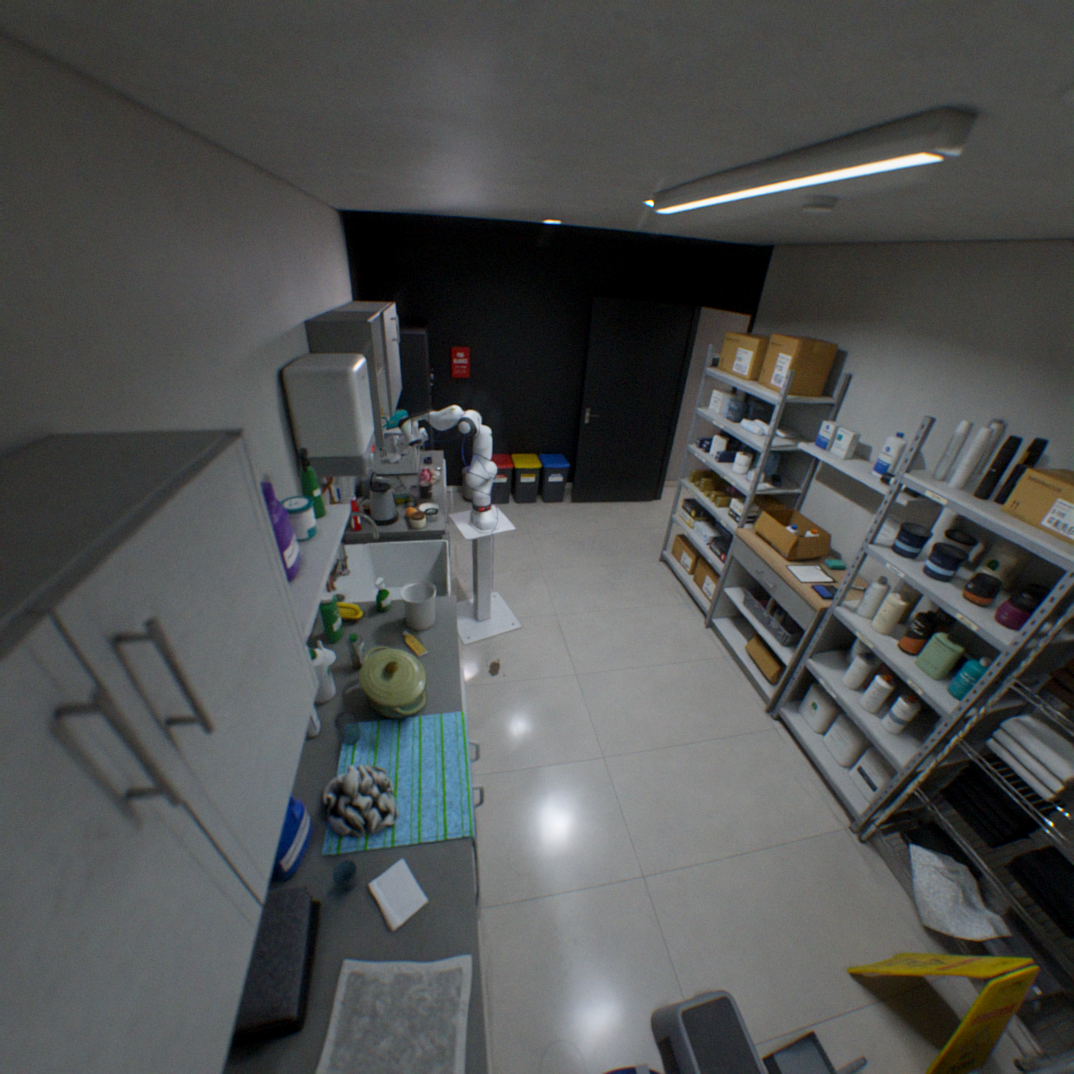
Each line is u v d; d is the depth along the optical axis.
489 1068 1.391
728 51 0.568
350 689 1.644
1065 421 1.567
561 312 4.311
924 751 1.754
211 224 1.156
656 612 3.506
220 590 0.606
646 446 4.809
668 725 2.619
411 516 2.629
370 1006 0.909
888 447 2.143
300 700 0.898
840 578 2.486
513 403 4.707
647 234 3.148
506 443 4.928
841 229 1.997
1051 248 1.561
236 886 0.583
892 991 1.586
